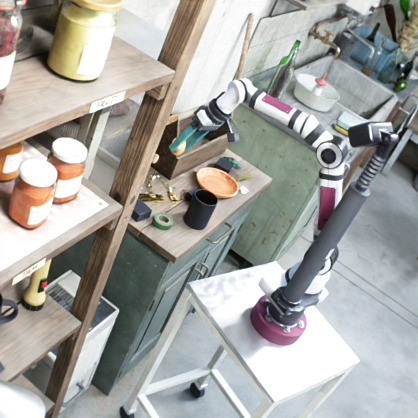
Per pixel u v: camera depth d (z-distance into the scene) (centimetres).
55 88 83.1
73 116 82.0
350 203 137.4
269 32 271.5
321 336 180.7
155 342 243.5
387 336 320.0
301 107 294.2
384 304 341.7
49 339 132.3
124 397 230.3
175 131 201.7
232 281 185.9
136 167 114.2
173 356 256.7
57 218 109.1
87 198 116.9
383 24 481.3
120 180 117.4
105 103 87.4
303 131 147.4
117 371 217.7
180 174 214.9
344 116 305.1
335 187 149.8
